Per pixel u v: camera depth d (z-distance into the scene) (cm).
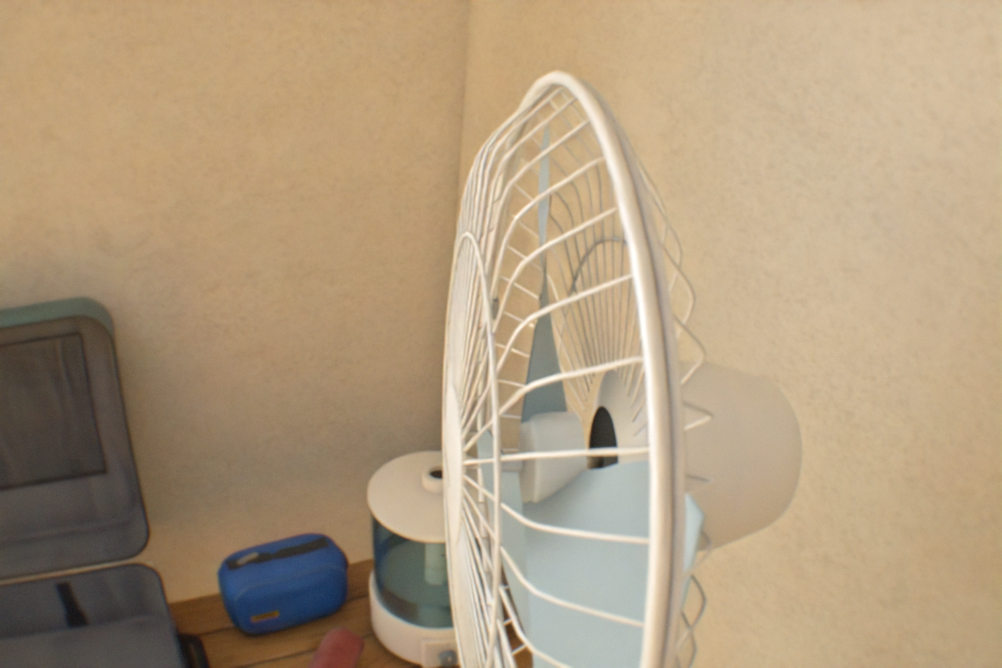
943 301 49.8
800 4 56.3
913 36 47.7
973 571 48.9
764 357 67.2
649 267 23.9
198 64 90.4
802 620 65.9
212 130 95.2
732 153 66.7
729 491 37.9
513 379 110.5
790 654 67.6
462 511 36.9
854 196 55.6
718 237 70.2
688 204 73.1
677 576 22.0
